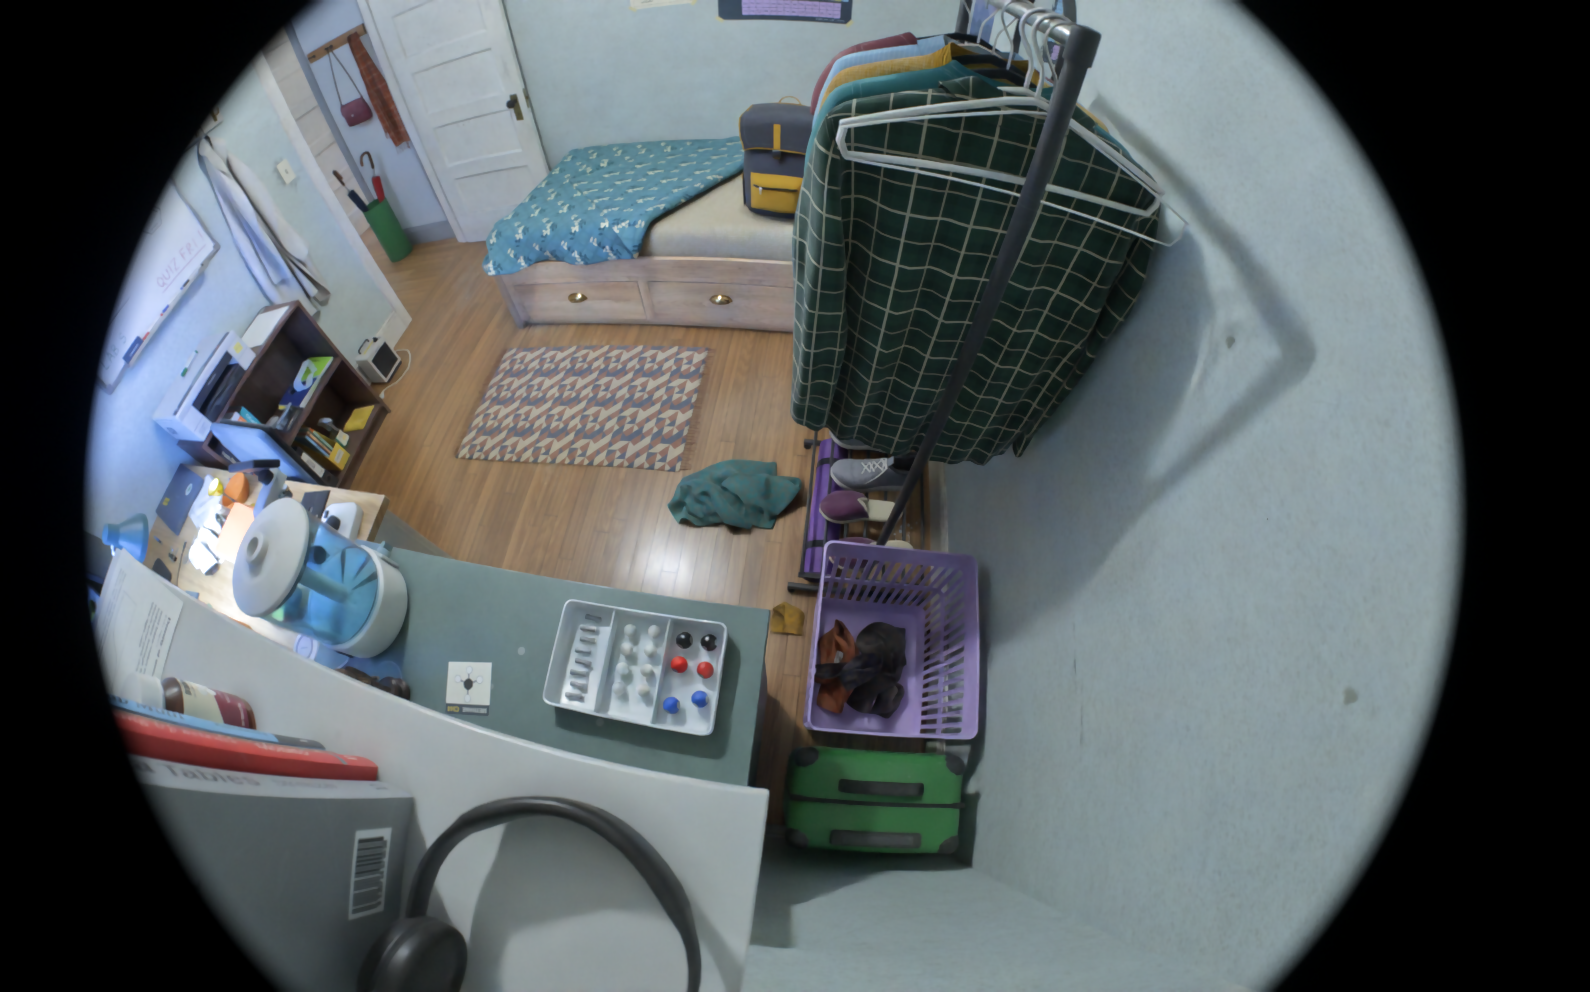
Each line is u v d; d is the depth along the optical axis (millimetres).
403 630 693
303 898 120
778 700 1486
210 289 1040
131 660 223
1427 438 163
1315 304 272
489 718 639
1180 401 509
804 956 437
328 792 159
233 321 1202
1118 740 552
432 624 701
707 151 2027
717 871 212
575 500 1802
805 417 972
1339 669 237
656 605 726
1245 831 288
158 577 268
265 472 678
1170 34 362
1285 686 296
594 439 1918
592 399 2014
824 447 1792
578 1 1460
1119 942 386
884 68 516
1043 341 704
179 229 794
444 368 2152
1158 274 536
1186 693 441
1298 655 289
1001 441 954
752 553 1709
